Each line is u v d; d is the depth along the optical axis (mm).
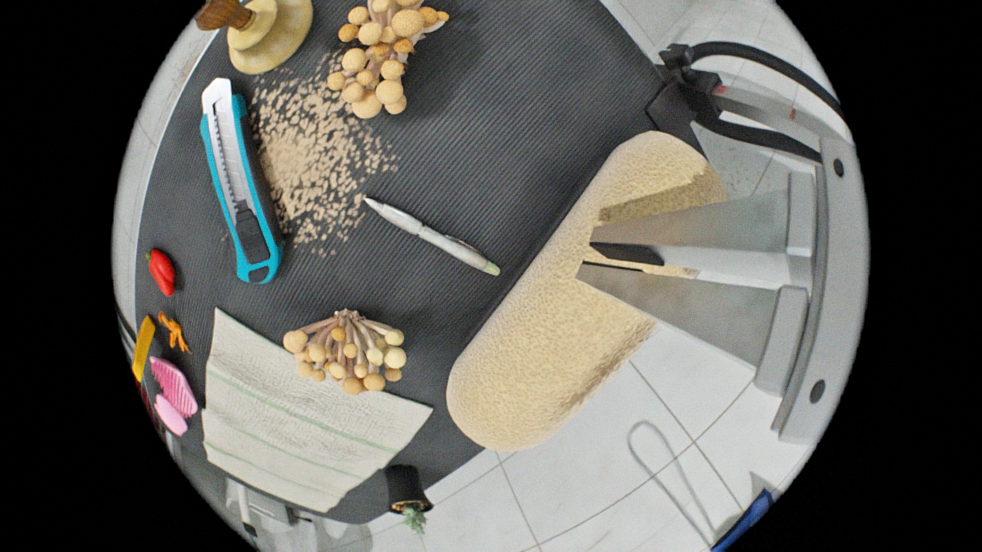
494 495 540
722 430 336
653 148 254
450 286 350
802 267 69
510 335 293
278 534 956
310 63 220
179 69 481
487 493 553
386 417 405
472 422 298
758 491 213
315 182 267
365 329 293
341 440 405
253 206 237
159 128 538
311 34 208
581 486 443
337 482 455
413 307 348
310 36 209
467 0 233
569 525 405
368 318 339
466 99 275
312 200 272
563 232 297
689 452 355
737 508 223
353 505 516
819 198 66
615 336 263
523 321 288
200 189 226
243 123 206
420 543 559
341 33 173
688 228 109
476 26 247
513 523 472
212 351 284
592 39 276
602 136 325
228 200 226
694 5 842
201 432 337
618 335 263
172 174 204
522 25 255
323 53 220
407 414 408
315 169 262
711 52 471
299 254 289
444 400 422
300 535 915
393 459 459
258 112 222
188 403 280
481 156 301
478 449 499
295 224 276
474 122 286
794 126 186
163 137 181
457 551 491
